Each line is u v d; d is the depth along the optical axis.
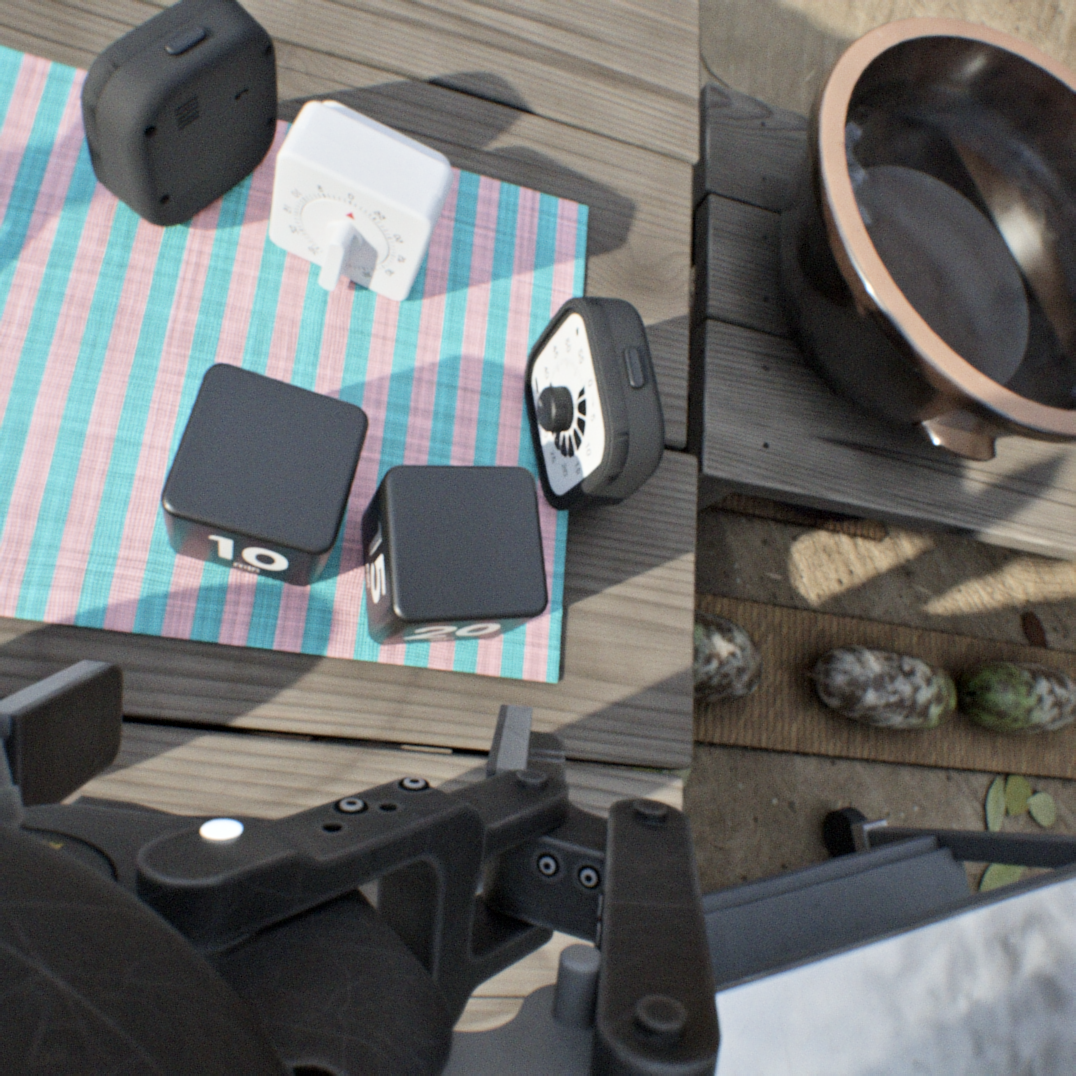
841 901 0.854
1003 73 0.830
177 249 0.412
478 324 0.452
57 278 0.391
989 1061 0.590
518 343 0.456
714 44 1.412
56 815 0.116
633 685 0.431
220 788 0.362
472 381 0.442
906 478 0.871
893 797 1.159
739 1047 0.539
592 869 0.129
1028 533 0.906
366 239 0.399
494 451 0.436
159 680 0.365
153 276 0.405
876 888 0.869
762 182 0.912
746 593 1.167
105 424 0.382
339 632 0.390
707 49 1.404
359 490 0.410
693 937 0.100
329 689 0.385
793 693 1.140
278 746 0.373
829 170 0.692
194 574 0.377
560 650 0.423
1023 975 0.616
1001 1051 0.595
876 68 0.778
